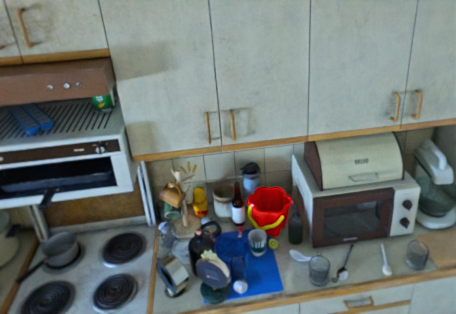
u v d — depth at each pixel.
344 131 1.542
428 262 1.583
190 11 1.256
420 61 1.462
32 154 1.307
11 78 1.151
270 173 1.959
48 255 1.709
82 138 1.315
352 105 1.498
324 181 1.600
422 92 1.521
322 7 1.317
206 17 1.272
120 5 1.216
